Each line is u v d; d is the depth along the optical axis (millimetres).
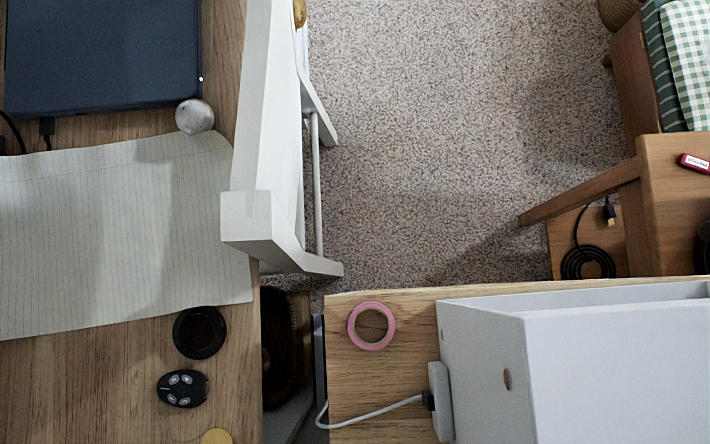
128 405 493
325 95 1318
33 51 529
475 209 1259
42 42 531
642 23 1082
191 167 528
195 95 524
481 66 1316
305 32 1232
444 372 381
